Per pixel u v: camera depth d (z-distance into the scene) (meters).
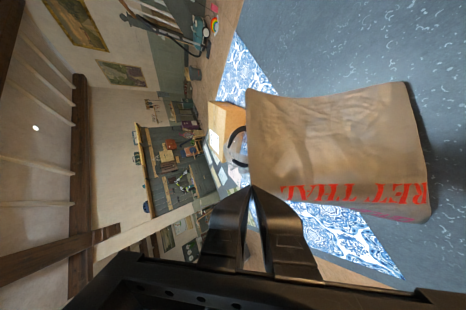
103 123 2.727
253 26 0.328
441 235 0.152
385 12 0.150
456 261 0.147
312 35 0.219
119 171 2.463
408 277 0.185
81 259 1.597
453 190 0.138
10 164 1.247
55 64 2.194
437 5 0.123
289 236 0.056
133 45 2.603
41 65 1.906
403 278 0.189
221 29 1.621
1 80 1.214
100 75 2.845
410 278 0.183
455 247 0.145
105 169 2.379
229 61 0.456
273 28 0.280
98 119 2.719
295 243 0.053
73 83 2.517
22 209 1.247
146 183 2.394
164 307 0.052
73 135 2.135
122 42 2.495
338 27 0.188
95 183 2.225
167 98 3.847
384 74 0.161
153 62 3.035
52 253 1.173
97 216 2.052
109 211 2.143
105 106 2.911
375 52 0.163
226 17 1.474
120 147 2.663
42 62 1.938
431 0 0.125
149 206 2.224
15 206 1.177
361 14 0.166
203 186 2.709
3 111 1.302
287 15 0.248
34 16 1.859
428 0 0.126
